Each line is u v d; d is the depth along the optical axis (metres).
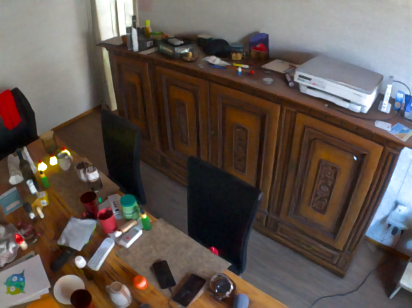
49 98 3.420
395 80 1.516
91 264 1.211
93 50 3.602
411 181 1.704
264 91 1.606
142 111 2.657
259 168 2.021
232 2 2.031
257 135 1.887
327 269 2.000
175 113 2.345
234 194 1.394
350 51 1.640
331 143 1.555
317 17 1.675
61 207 1.521
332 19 1.614
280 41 1.945
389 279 1.841
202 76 1.959
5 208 1.481
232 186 1.391
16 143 2.587
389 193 1.868
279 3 1.798
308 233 1.963
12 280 1.085
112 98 3.945
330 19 1.623
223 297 1.106
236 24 2.110
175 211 2.538
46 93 3.358
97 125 3.724
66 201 1.558
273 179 1.976
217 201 1.480
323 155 1.616
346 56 1.675
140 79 2.457
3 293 1.016
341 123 1.448
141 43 2.265
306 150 1.691
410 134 1.236
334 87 1.409
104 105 4.033
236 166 2.146
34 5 2.724
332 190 1.666
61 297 1.067
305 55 1.871
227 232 1.501
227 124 2.021
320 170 1.674
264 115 1.786
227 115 1.982
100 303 1.075
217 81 1.892
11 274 1.112
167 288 1.152
